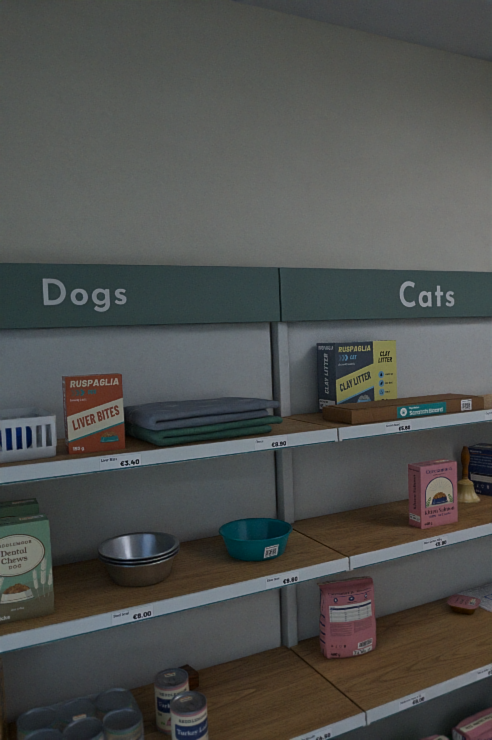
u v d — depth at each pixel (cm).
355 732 178.9
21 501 126.9
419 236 188.3
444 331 189.1
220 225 158.9
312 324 167.8
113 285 140.0
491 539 201.1
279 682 148.7
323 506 171.3
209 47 156.0
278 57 164.9
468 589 197.2
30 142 137.7
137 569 123.9
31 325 132.3
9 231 136.3
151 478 148.9
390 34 179.3
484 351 196.9
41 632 108.5
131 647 147.9
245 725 132.4
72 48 141.0
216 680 150.7
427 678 147.6
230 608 159.4
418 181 187.5
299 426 143.9
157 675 134.6
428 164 189.1
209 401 141.7
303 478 168.1
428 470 155.6
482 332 196.3
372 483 178.6
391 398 167.7
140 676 149.1
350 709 136.6
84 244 143.8
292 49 166.7
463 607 179.3
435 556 190.4
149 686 149.0
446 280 184.3
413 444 185.0
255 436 131.9
